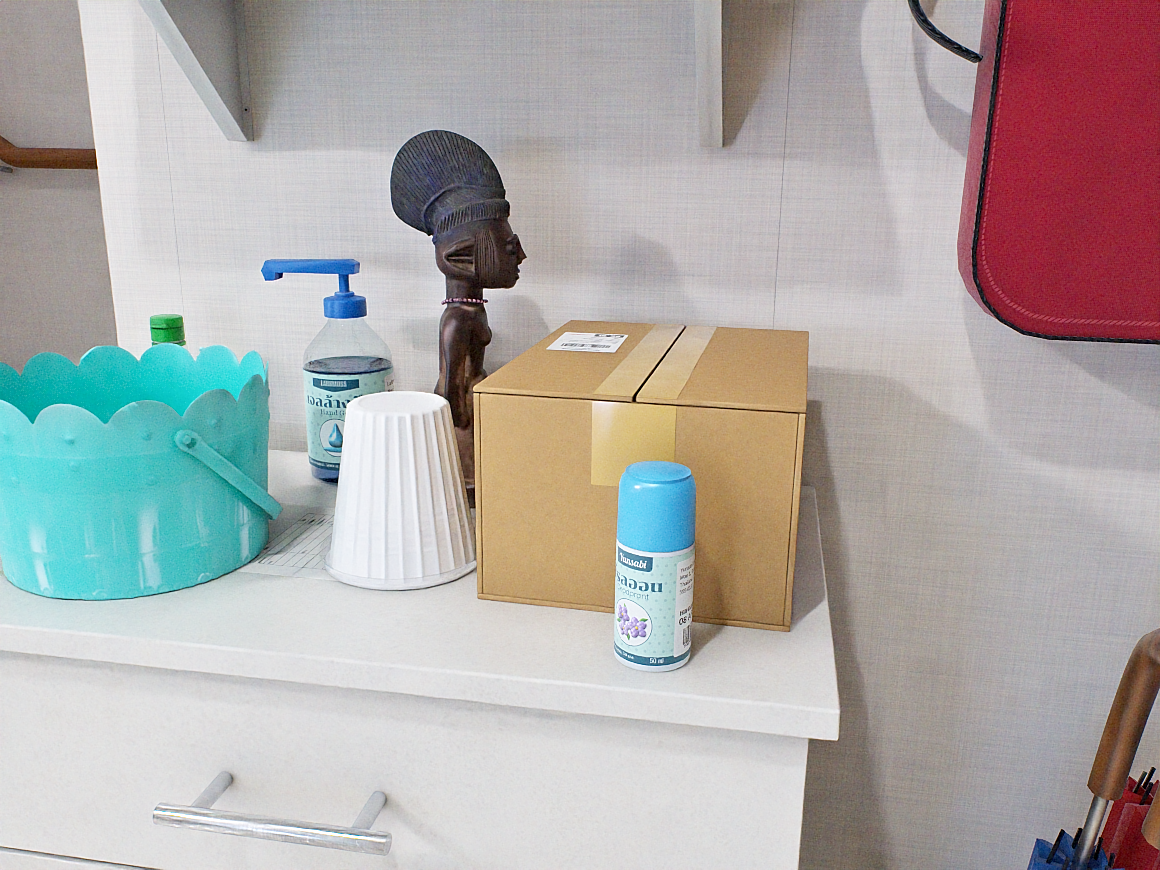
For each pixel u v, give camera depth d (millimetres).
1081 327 715
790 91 780
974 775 908
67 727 611
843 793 936
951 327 806
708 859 556
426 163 738
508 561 612
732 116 793
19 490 594
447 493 648
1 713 617
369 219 868
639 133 809
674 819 552
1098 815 651
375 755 576
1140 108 664
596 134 815
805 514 778
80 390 731
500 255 747
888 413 834
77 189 2207
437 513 642
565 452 585
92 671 596
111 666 592
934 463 838
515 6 799
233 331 919
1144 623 843
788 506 566
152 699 594
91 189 2201
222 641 567
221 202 887
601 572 601
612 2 786
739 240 817
